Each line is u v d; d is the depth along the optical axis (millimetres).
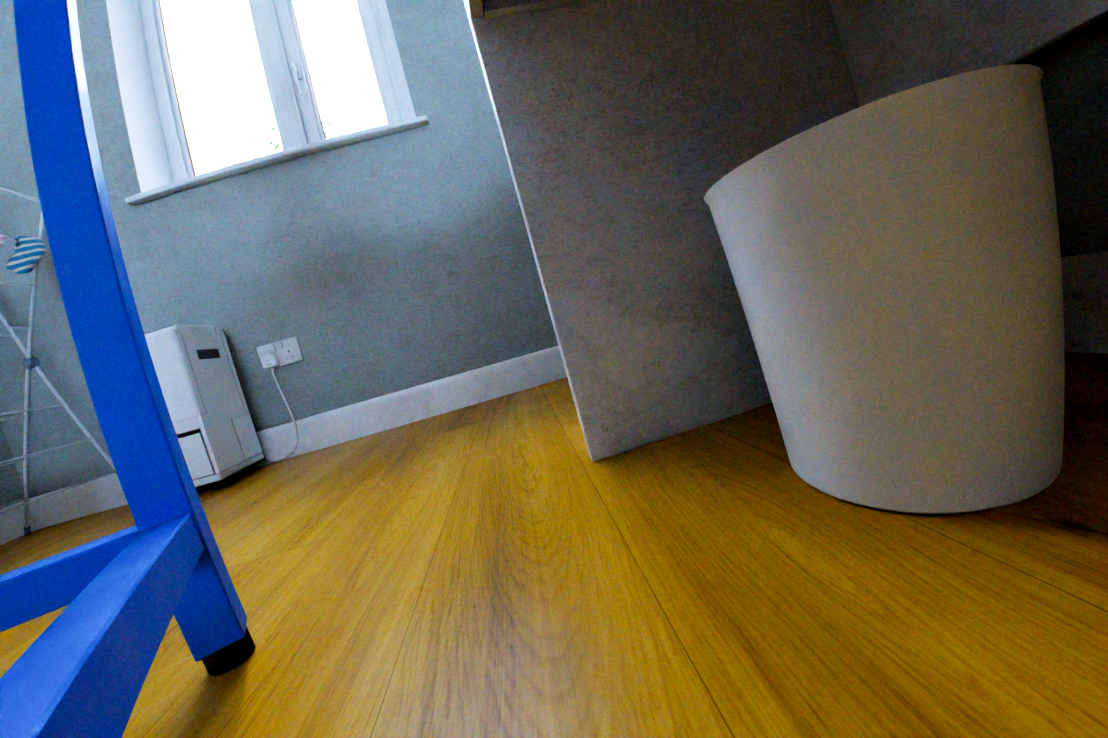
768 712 166
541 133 506
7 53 1093
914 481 252
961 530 230
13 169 1125
